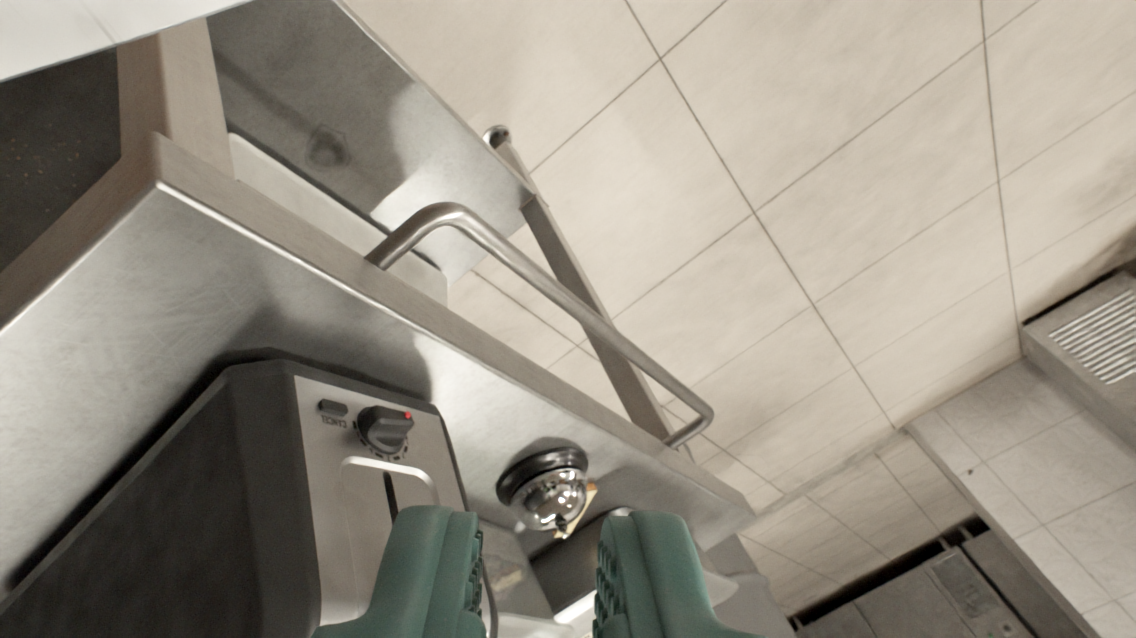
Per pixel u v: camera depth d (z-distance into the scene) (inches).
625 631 2.85
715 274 78.99
